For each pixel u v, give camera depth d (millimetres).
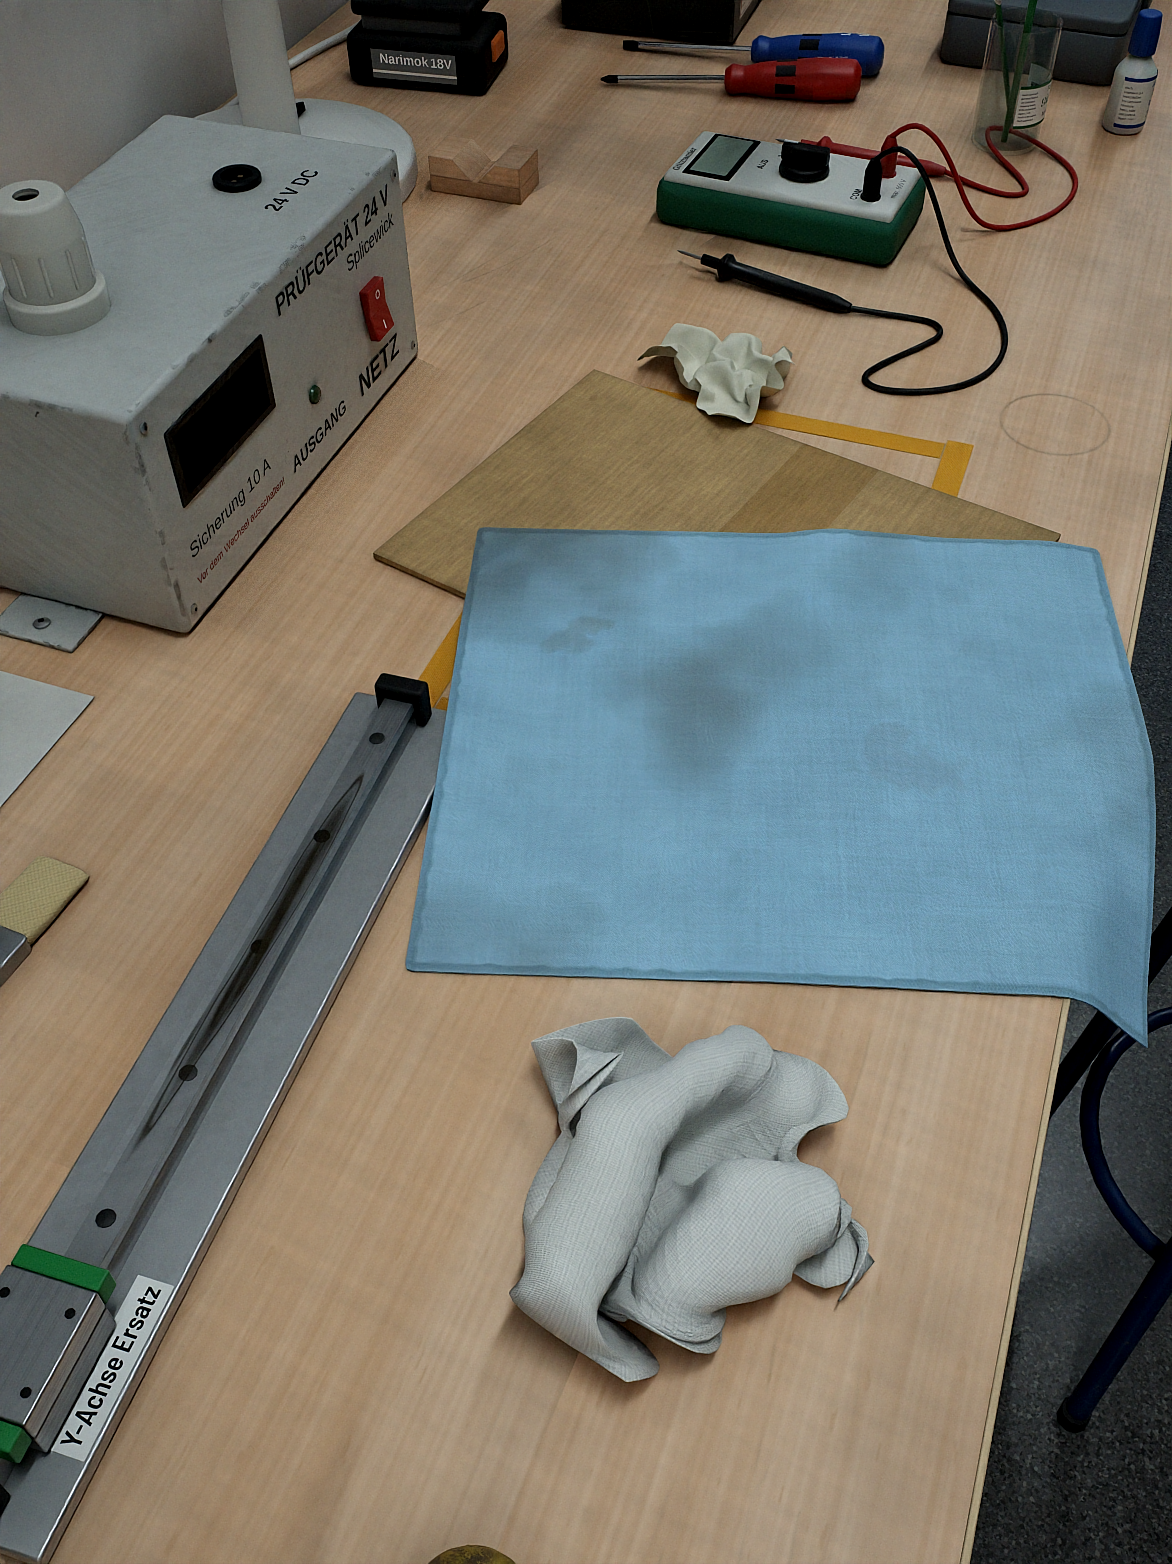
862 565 764
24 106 979
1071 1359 1371
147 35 1078
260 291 728
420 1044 582
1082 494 814
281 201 784
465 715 691
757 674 711
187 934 620
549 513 803
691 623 738
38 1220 534
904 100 1158
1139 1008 627
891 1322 504
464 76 1165
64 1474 467
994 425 859
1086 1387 1283
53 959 612
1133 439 848
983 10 1162
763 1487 469
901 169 1001
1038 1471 1305
